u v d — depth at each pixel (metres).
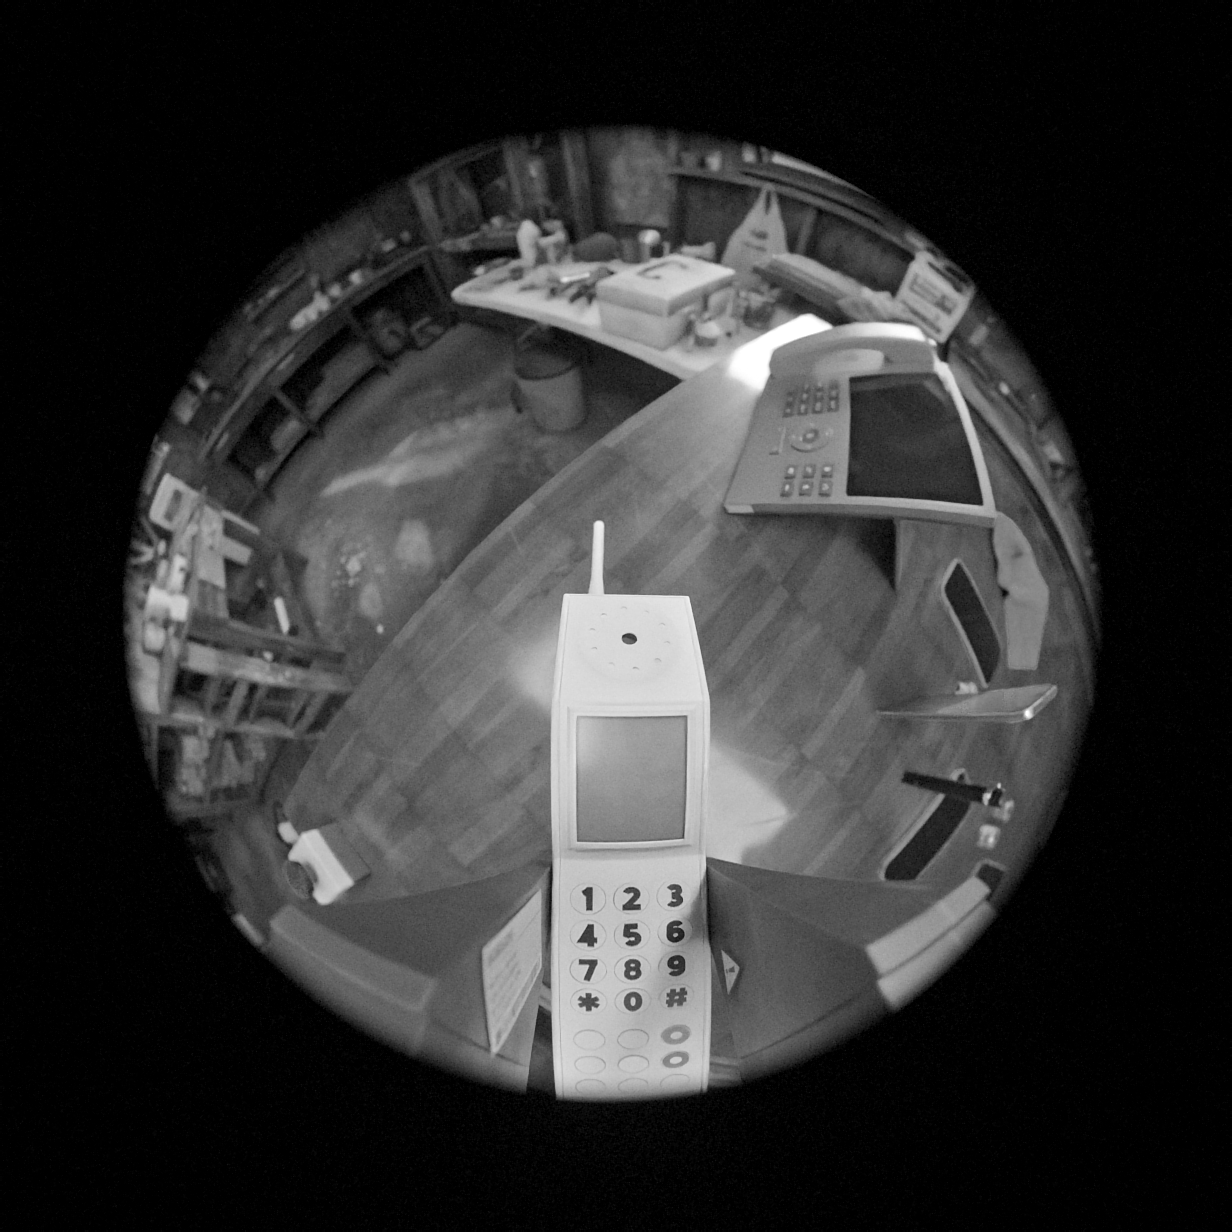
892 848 0.186
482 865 0.214
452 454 1.436
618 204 0.723
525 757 0.235
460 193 0.696
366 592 1.297
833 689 0.230
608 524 0.274
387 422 1.574
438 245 0.992
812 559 0.256
